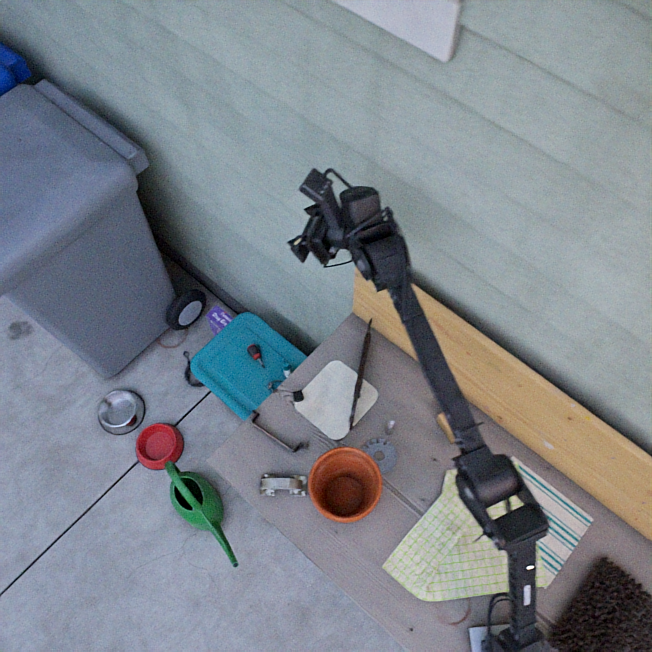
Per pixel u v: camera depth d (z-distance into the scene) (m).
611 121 0.713
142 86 1.596
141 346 2.397
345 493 1.335
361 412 1.425
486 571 1.263
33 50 2.012
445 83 0.846
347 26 0.900
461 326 1.211
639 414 1.079
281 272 1.862
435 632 1.213
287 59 1.079
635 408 1.076
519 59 0.744
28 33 1.918
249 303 2.348
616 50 0.643
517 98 0.782
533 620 0.970
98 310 2.007
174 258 2.658
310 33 0.980
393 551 1.286
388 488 1.346
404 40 0.846
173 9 1.214
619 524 1.302
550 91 0.743
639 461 1.094
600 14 0.630
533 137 0.804
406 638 1.209
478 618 1.223
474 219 1.017
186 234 2.267
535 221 0.929
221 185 1.708
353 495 1.333
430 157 0.995
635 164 0.727
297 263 1.724
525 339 1.167
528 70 0.745
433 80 0.857
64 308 1.857
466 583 1.253
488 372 1.264
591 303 0.956
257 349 2.018
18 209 1.578
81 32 1.607
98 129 1.738
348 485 1.343
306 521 1.317
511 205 0.941
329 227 1.041
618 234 0.824
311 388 1.453
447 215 1.076
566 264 0.941
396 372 1.472
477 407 1.427
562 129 0.766
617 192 0.769
